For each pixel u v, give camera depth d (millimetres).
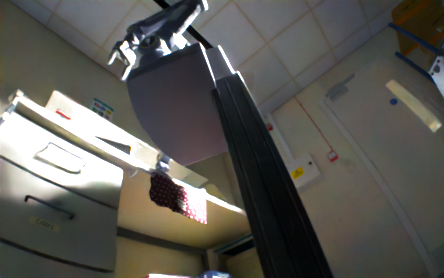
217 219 1310
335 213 1811
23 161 501
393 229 1415
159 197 780
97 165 734
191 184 1984
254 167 493
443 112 1453
